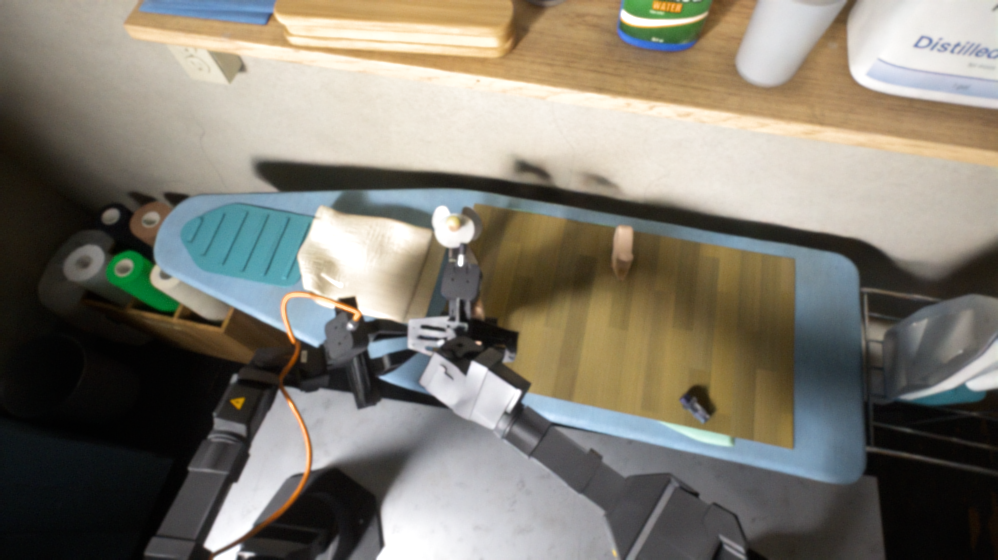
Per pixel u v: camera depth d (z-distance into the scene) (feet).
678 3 1.576
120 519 4.630
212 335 4.706
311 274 2.878
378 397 2.295
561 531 2.859
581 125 2.791
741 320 2.808
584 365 2.742
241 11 1.883
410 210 3.154
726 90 1.675
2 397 4.882
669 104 1.664
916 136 1.581
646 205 3.313
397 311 2.890
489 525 2.883
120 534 4.664
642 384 2.692
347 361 2.303
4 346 5.107
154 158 4.212
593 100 1.717
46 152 4.556
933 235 2.966
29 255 5.177
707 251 2.974
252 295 2.971
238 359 5.637
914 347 2.481
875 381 4.965
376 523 2.879
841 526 2.821
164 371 5.829
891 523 4.991
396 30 1.702
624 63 1.734
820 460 2.525
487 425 1.932
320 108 3.153
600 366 2.737
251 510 2.955
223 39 1.844
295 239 3.088
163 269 3.077
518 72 1.734
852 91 1.656
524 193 3.495
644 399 2.662
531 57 1.758
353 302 2.417
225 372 5.801
